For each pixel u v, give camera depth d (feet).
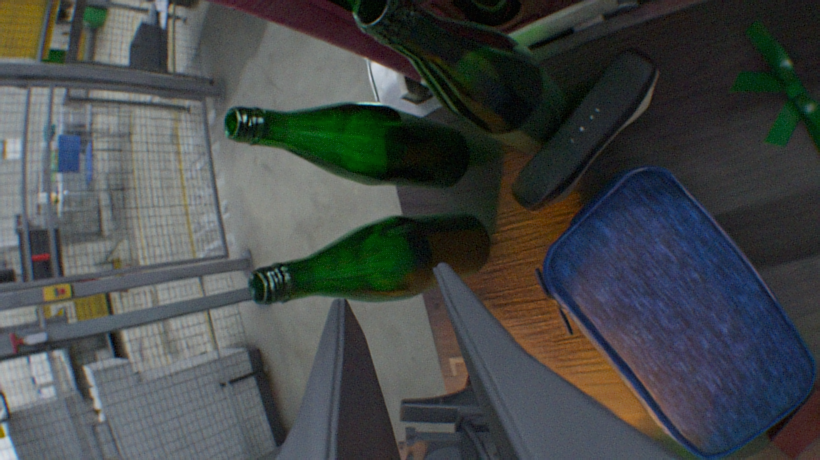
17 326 3.248
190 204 7.770
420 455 0.979
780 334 0.703
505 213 1.506
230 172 6.561
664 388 0.911
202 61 7.060
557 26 1.203
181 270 5.340
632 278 0.946
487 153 1.520
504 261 1.531
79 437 3.714
